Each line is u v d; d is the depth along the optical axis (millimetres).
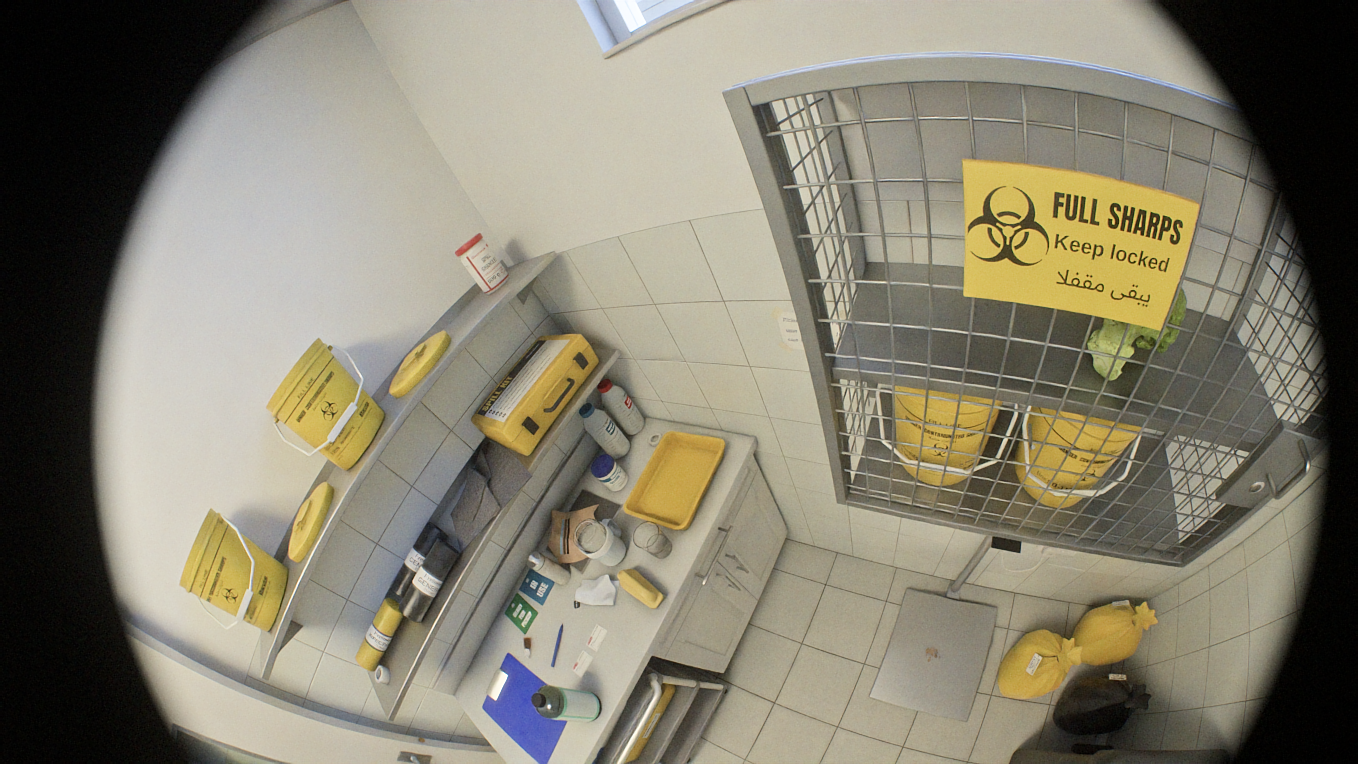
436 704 886
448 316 878
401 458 823
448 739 903
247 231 345
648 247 770
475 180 768
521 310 1079
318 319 572
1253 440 133
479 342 981
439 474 928
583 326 1142
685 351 1022
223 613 338
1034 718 894
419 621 691
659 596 936
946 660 1182
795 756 1209
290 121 323
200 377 317
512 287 790
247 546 375
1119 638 729
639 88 464
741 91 217
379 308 707
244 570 342
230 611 292
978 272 247
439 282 835
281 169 363
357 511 717
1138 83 63
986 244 225
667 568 1021
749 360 936
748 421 1165
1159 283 144
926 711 1086
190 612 248
